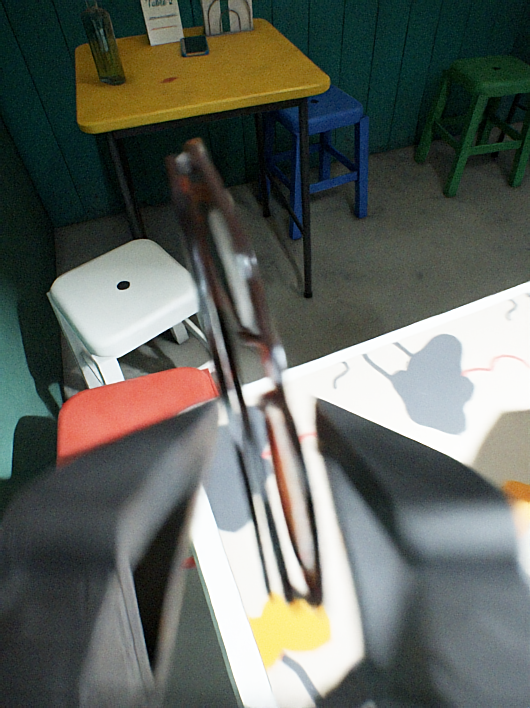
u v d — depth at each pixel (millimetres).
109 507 70
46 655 57
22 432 974
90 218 1985
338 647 334
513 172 1954
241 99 1012
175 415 118
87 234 1922
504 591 65
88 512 69
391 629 76
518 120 2387
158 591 96
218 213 129
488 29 1961
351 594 101
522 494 401
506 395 469
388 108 2082
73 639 59
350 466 98
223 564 377
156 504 84
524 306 550
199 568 378
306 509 120
